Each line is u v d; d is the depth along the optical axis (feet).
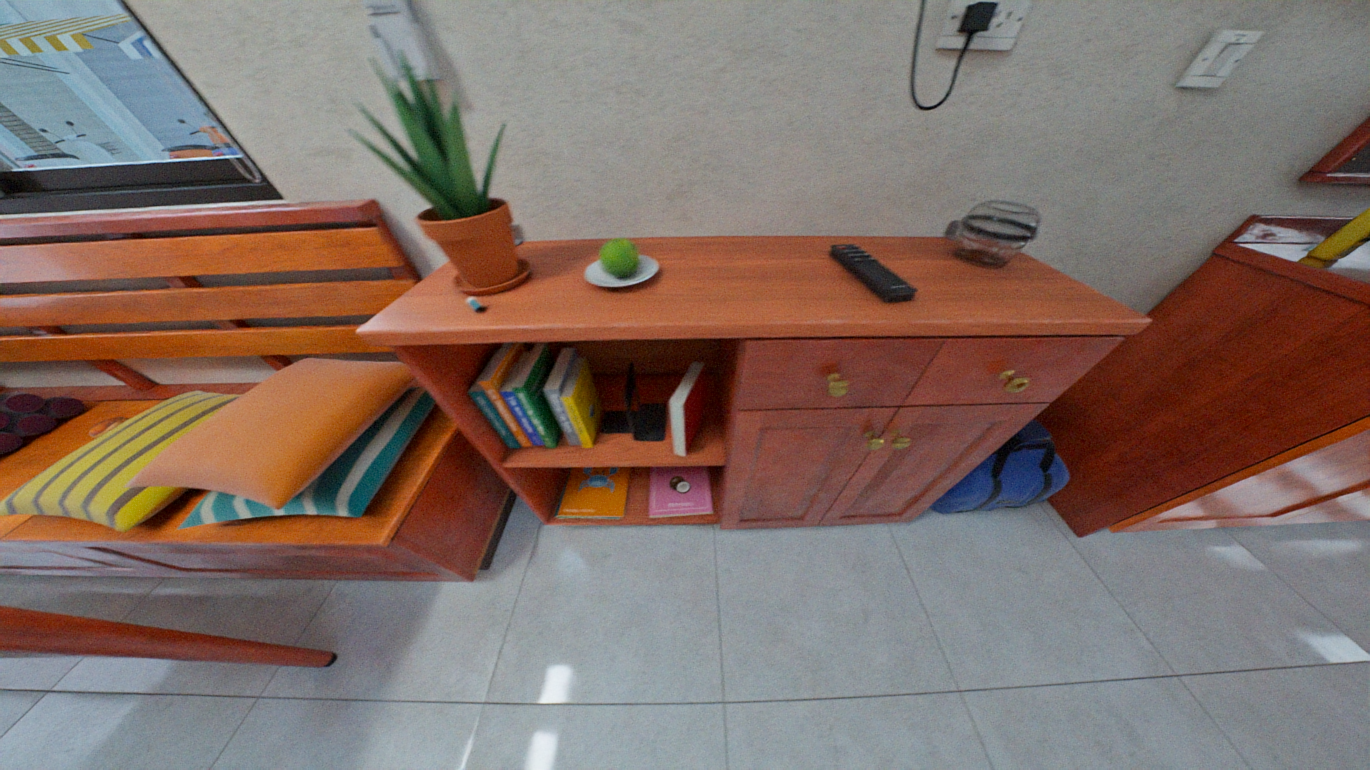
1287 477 2.218
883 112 1.727
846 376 1.645
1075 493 3.244
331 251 2.061
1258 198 2.020
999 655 2.548
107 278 2.142
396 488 2.262
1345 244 1.873
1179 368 2.484
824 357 1.551
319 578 2.777
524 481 2.714
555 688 2.456
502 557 3.184
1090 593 2.847
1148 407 2.676
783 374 1.629
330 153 1.804
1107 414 2.970
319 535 2.009
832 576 3.033
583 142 1.817
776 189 2.012
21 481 2.295
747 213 2.115
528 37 1.499
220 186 1.974
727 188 2.006
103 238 2.095
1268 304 2.051
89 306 2.298
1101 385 3.015
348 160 1.833
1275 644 2.517
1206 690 2.333
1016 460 3.102
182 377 3.082
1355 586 2.801
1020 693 2.373
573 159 1.876
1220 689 2.333
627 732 2.276
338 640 2.661
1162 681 2.384
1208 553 3.060
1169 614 2.703
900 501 2.772
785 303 1.514
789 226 2.177
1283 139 1.782
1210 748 2.114
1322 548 3.056
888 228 2.185
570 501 3.247
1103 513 3.001
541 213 2.089
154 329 2.656
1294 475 2.197
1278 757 2.066
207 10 1.383
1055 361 1.589
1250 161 1.867
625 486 3.371
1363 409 1.732
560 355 2.306
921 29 1.491
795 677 2.494
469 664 2.560
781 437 2.039
